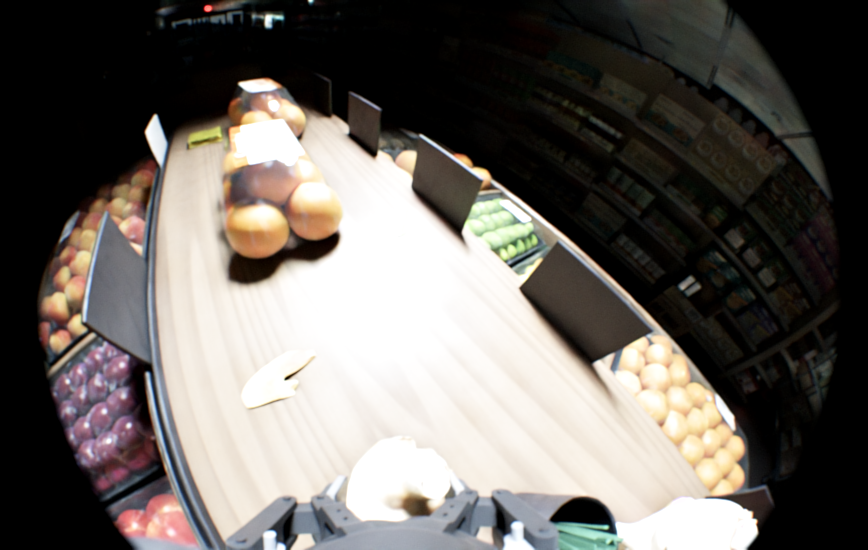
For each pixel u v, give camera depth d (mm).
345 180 403
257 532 61
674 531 92
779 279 1115
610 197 2056
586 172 2165
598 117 1855
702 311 1561
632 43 4843
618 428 240
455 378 238
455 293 307
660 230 1833
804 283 870
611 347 258
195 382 165
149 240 222
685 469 215
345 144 492
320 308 247
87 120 1148
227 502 121
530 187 2619
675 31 2597
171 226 251
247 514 121
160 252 224
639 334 225
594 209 2215
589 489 191
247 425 162
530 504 143
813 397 1446
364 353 231
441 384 231
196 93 942
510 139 2803
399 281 296
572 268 262
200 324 197
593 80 1697
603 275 690
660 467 214
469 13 2410
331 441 176
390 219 365
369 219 353
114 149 1570
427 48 3165
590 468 205
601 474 202
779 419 1231
